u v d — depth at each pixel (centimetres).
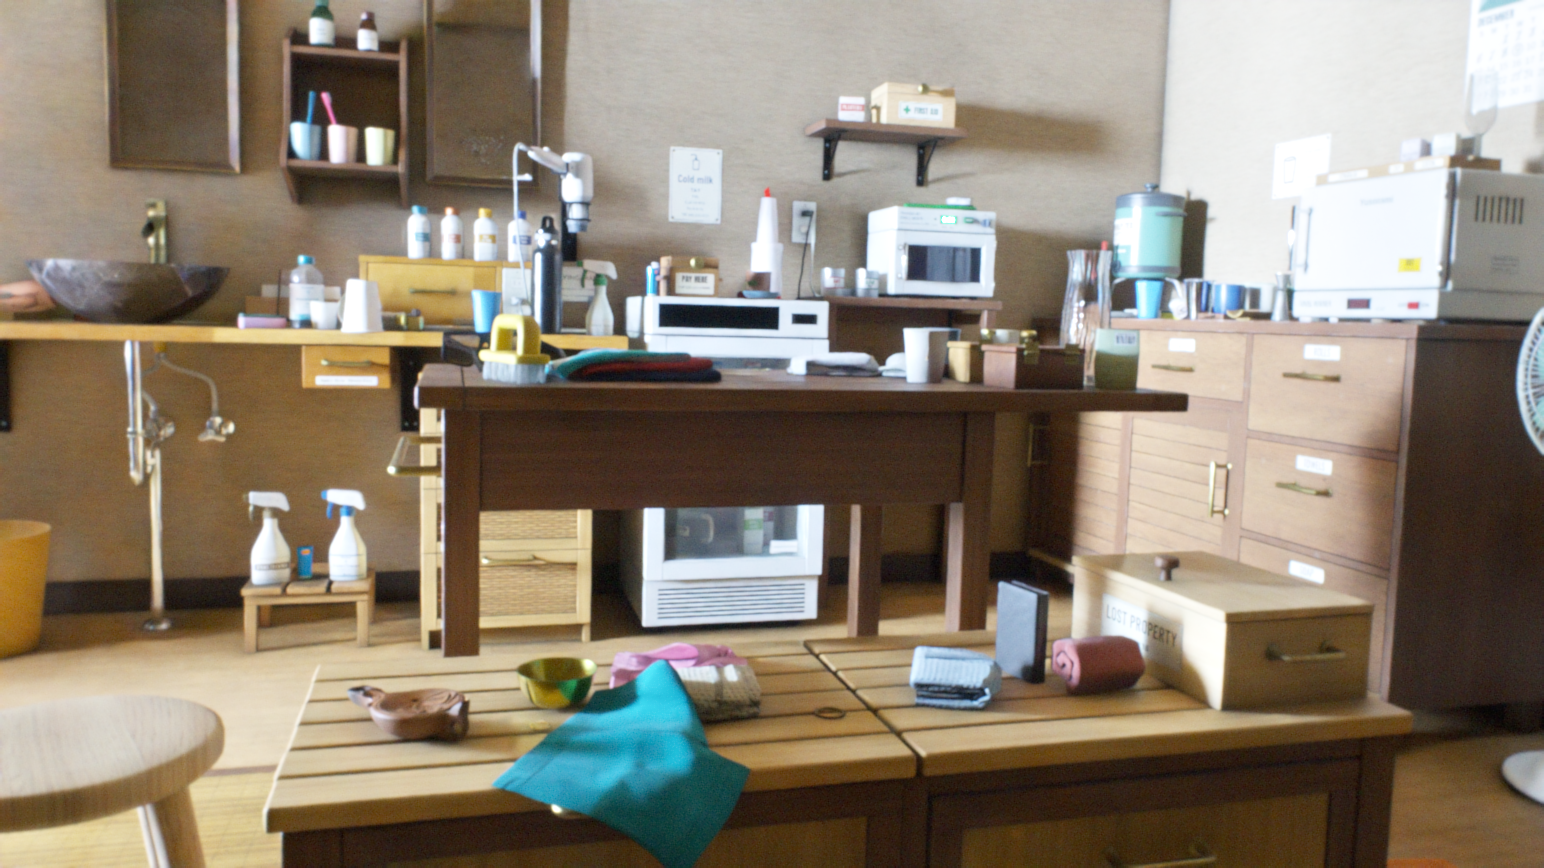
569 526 281.6
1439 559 227.1
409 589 321.9
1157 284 310.0
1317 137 306.1
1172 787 112.7
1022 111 358.7
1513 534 231.6
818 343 294.2
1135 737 110.5
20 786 92.6
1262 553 262.0
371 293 263.9
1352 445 237.5
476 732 106.8
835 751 104.5
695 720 105.6
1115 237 354.1
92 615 298.8
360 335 263.3
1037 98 359.7
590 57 322.0
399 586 321.1
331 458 313.8
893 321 349.7
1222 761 114.3
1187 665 123.2
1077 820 110.4
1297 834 117.6
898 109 329.6
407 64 303.2
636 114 326.9
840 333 349.7
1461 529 227.9
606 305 284.5
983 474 157.4
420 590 322.7
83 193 291.6
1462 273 223.5
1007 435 368.2
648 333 286.0
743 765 100.1
